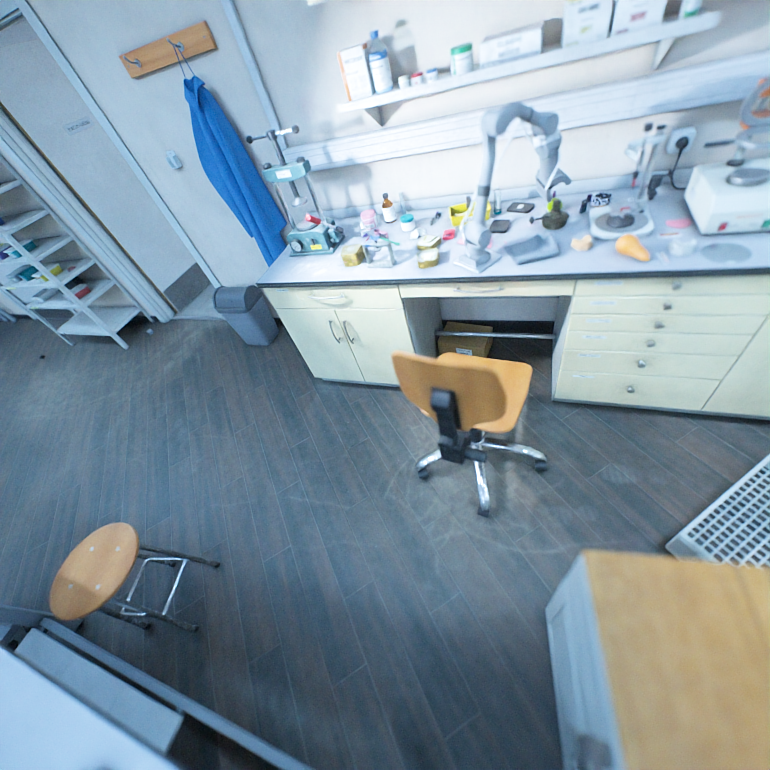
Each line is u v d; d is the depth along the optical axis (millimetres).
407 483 1786
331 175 1899
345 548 1645
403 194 1863
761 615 625
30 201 2775
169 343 3253
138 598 1723
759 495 1392
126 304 3528
